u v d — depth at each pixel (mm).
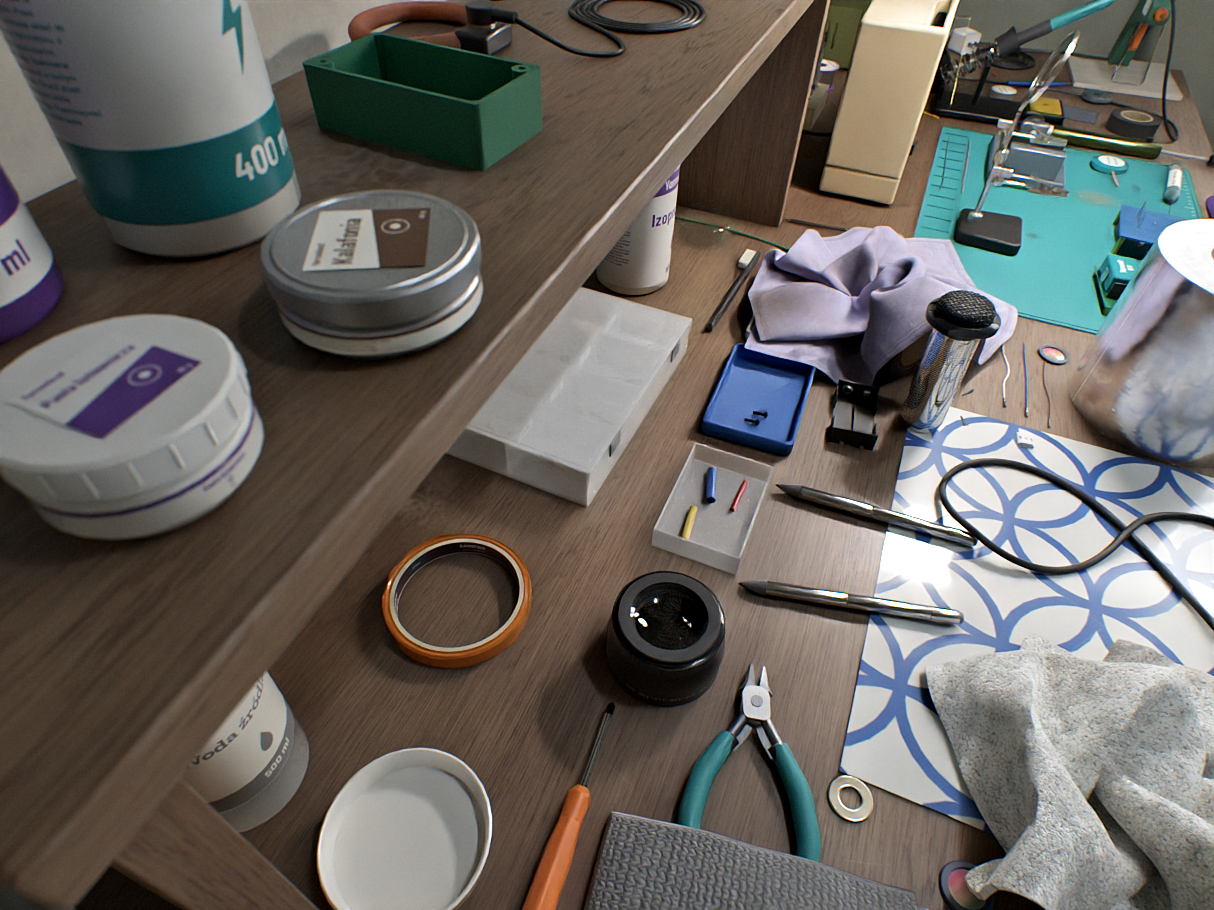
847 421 589
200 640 146
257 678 157
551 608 464
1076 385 610
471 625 455
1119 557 500
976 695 403
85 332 171
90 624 148
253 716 326
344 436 187
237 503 171
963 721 404
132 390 157
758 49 413
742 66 391
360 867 357
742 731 405
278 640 160
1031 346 666
